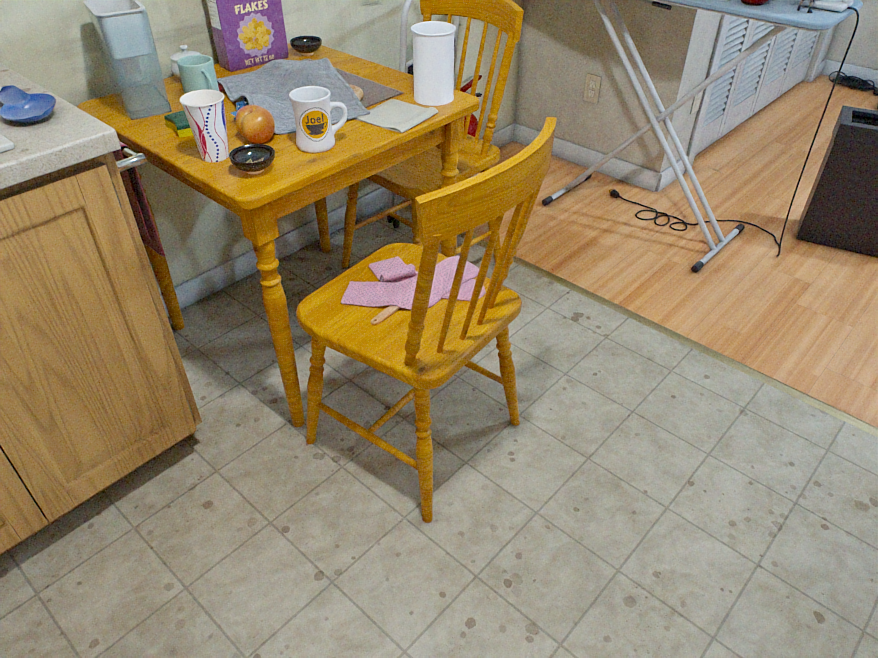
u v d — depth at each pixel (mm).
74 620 1439
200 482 1717
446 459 1777
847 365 2062
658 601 1475
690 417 1895
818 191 2473
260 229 1439
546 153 1245
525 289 2358
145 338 1477
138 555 1558
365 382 1999
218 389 1974
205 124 1404
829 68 3994
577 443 1820
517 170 1154
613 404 1933
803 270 2453
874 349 2120
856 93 3797
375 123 1624
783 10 1935
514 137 3287
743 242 2597
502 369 1723
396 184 2007
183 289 2238
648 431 1854
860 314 2256
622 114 2846
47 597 1478
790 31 3423
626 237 2622
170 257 2161
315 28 2191
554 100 3043
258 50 1925
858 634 1420
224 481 1720
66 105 1299
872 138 2289
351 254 2525
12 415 1324
